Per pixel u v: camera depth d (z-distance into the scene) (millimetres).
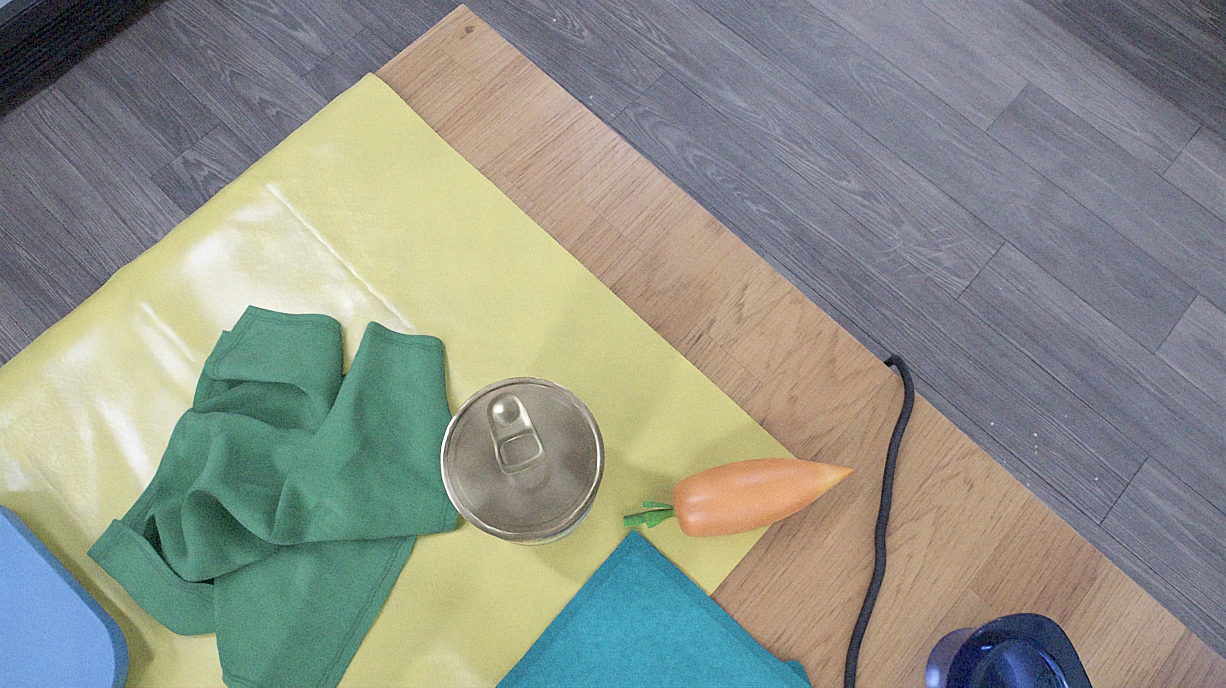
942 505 480
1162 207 1629
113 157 1577
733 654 445
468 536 464
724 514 435
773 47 1712
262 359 467
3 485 462
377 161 533
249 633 435
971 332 1530
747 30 1723
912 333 1525
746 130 1647
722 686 437
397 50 1676
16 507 459
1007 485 485
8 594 443
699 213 534
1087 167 1652
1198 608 1388
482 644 444
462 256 517
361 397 457
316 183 524
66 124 1596
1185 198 1638
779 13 1740
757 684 437
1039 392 1498
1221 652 1366
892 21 1745
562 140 547
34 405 473
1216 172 1660
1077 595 467
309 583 445
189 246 506
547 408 379
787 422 493
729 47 1708
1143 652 458
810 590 463
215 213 514
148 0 1693
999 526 478
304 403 473
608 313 509
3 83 1554
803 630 456
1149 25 1770
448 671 440
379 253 515
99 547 436
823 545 471
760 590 462
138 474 468
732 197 1599
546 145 545
